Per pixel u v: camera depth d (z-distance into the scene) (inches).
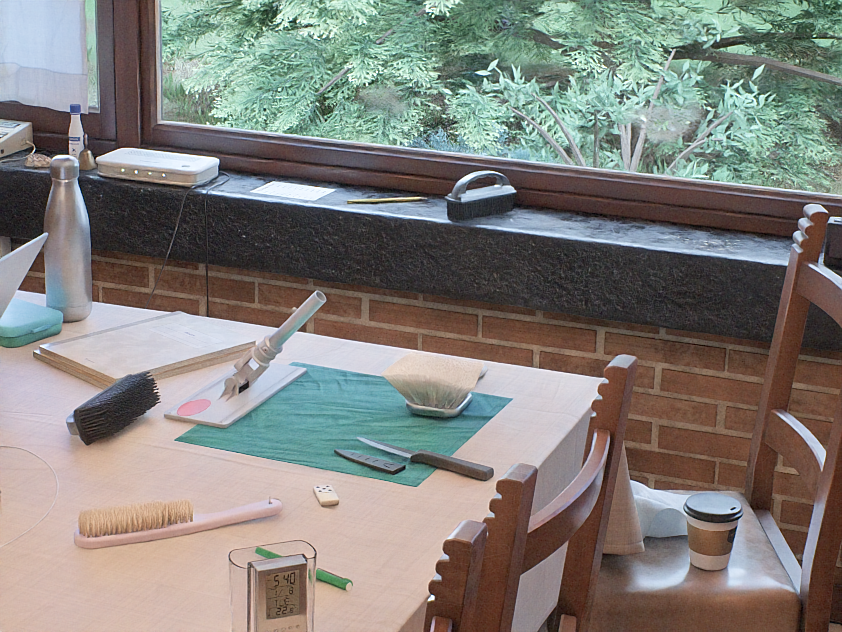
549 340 144.73
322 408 99.50
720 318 133.74
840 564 141.17
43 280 160.88
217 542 82.93
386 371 98.34
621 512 106.53
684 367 141.34
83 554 81.38
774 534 116.63
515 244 137.98
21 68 157.88
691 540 108.43
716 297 133.41
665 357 141.52
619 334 142.39
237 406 98.73
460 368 98.22
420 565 80.97
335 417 98.25
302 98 271.64
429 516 86.24
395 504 87.50
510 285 139.12
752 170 297.28
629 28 294.68
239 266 147.36
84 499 87.14
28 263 101.84
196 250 148.42
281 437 95.29
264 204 144.98
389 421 97.88
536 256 137.67
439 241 140.27
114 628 74.81
